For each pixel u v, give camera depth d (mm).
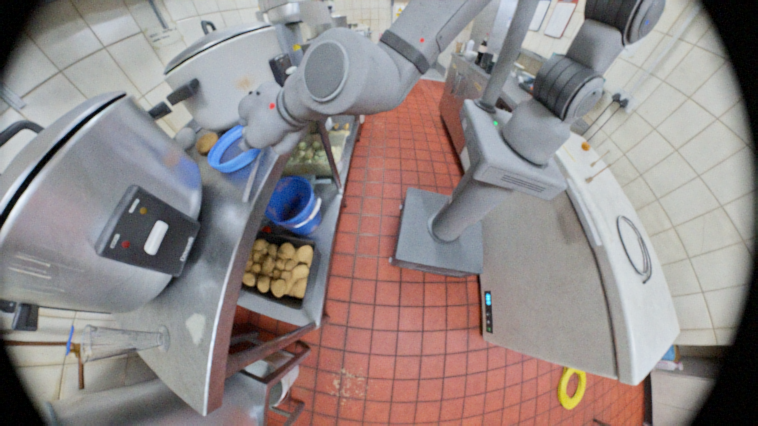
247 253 242
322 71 104
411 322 850
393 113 1990
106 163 62
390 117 1935
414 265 848
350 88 108
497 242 791
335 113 128
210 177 305
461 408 515
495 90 346
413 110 2036
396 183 1386
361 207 1278
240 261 224
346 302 930
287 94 138
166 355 108
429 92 2408
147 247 102
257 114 171
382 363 727
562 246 376
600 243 229
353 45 89
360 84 104
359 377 683
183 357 115
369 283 989
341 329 842
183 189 184
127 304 86
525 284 526
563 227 382
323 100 119
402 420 517
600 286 206
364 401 599
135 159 99
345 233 1171
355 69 98
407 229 854
